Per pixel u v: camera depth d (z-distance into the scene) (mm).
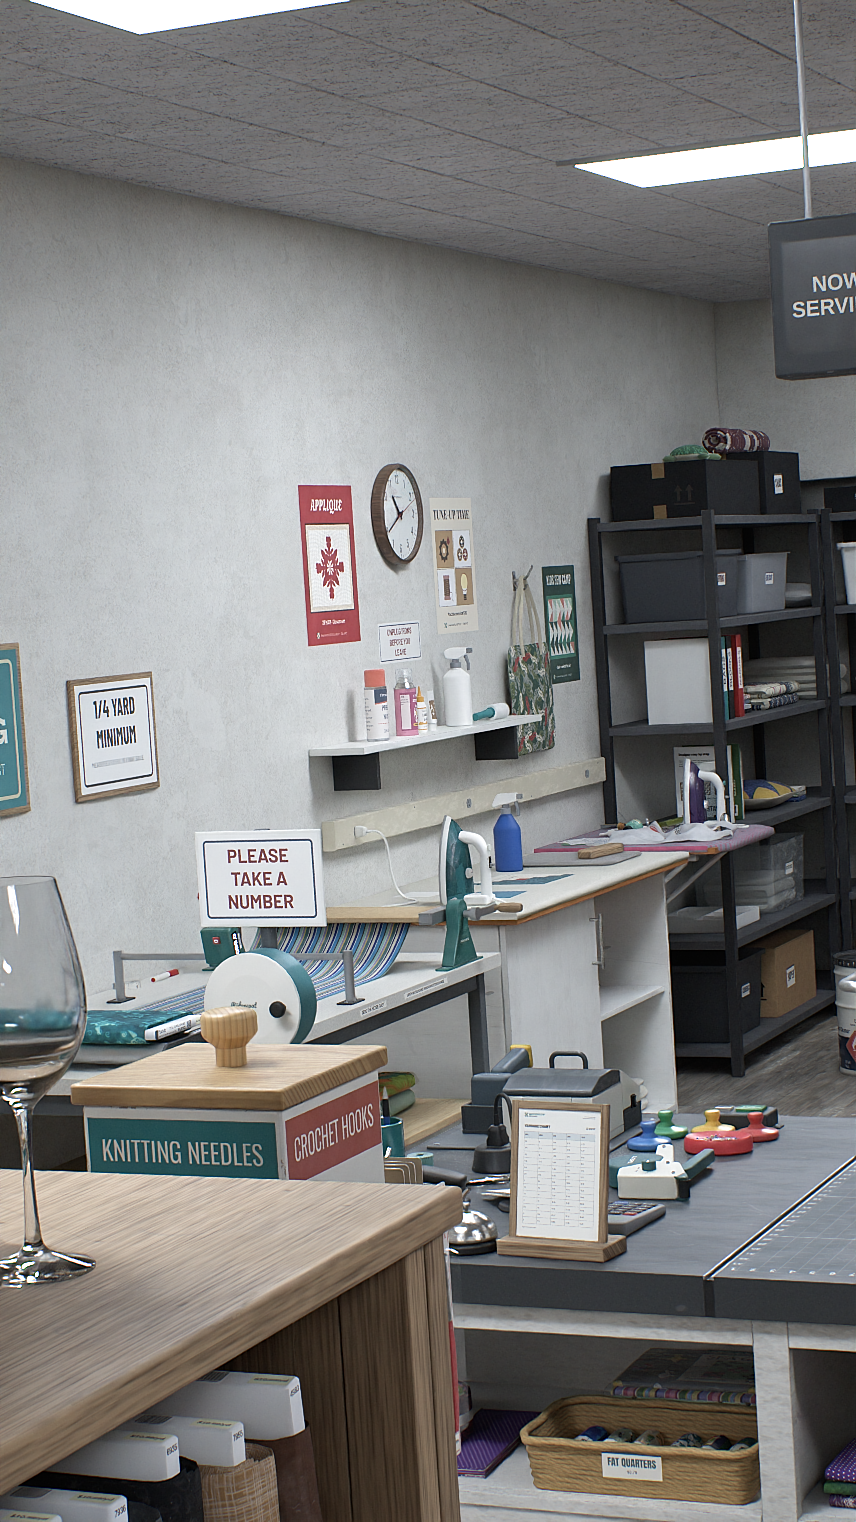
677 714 9771
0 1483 1275
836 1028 10565
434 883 8234
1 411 6350
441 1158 4222
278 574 7584
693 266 9662
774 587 10457
